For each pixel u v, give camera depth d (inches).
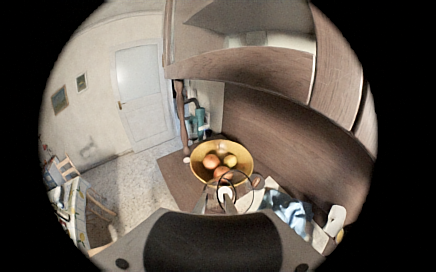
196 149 18.19
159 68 52.36
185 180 17.01
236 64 4.01
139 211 35.13
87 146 41.75
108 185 41.92
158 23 34.31
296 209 9.48
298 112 11.06
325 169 8.30
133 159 63.96
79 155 36.94
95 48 18.39
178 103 16.07
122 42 29.50
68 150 27.30
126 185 45.76
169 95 67.79
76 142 33.11
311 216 7.81
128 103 50.90
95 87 33.05
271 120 15.62
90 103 34.69
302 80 2.08
